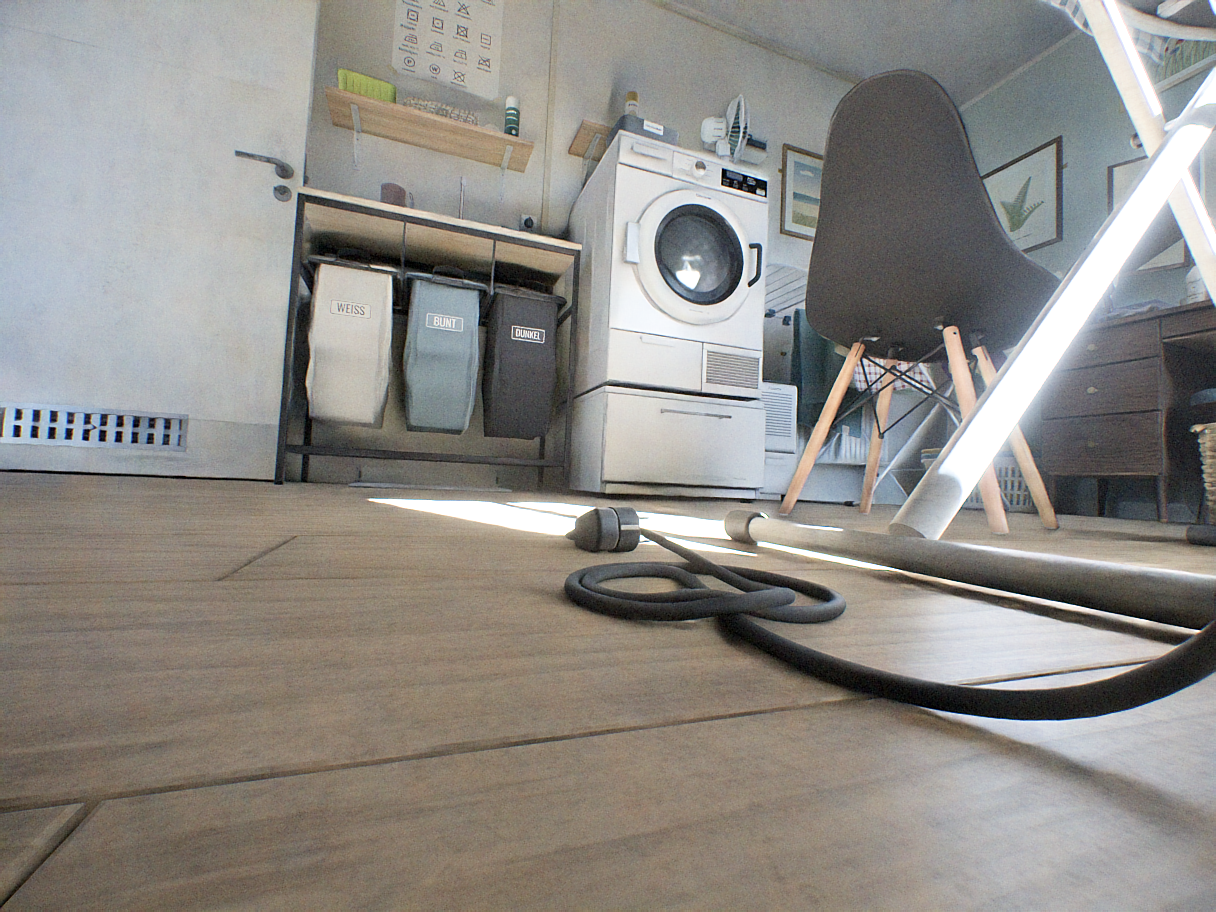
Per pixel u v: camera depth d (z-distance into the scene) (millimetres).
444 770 102
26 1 1570
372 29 2065
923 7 2518
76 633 170
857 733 126
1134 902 76
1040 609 279
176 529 438
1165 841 91
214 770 98
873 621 236
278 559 321
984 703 132
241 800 90
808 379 2417
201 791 92
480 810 90
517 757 108
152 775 96
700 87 2584
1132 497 2284
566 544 460
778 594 212
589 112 2374
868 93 978
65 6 1599
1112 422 1994
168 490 994
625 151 1710
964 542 671
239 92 1737
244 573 275
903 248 964
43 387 1550
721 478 1782
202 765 100
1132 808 100
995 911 73
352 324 1668
